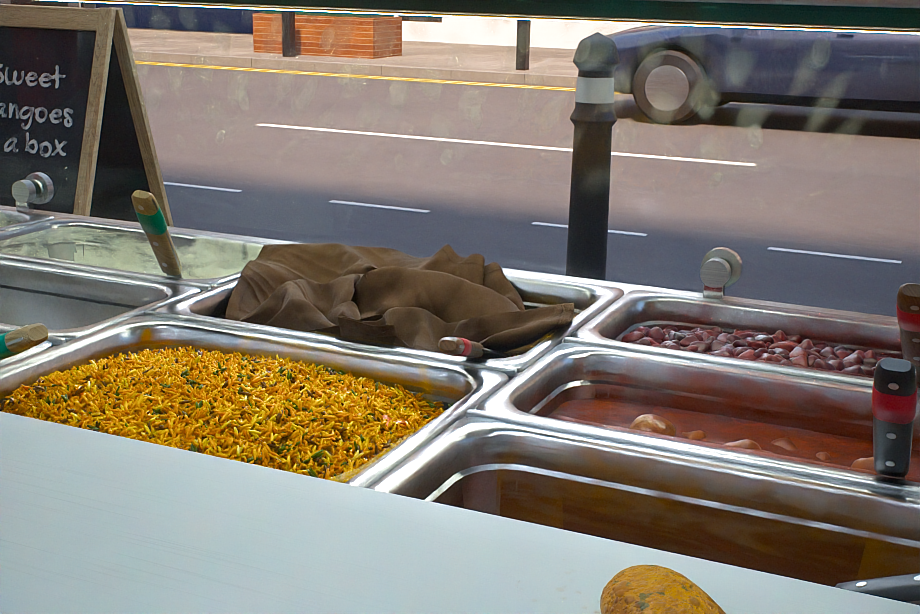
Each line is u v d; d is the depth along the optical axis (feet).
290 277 3.761
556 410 2.945
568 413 2.935
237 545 1.779
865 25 2.118
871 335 3.351
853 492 2.245
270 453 2.442
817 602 1.653
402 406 2.772
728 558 2.353
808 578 2.295
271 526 1.841
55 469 2.031
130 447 2.128
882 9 2.101
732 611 1.624
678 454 2.405
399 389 2.894
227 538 1.800
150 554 1.747
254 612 1.597
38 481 1.983
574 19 3.106
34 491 1.946
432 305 3.429
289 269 3.808
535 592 1.662
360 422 2.615
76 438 2.163
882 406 2.145
